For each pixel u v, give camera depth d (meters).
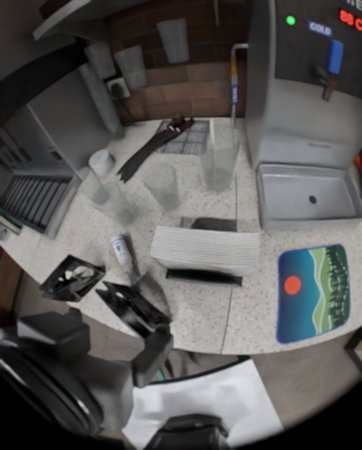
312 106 0.241
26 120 0.337
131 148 0.610
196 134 0.587
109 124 0.668
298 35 0.146
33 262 0.369
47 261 0.369
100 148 0.627
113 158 0.595
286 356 0.503
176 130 0.572
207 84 0.554
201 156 0.514
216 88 0.560
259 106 0.329
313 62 0.171
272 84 0.240
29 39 0.215
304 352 0.464
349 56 0.121
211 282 0.216
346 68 0.143
